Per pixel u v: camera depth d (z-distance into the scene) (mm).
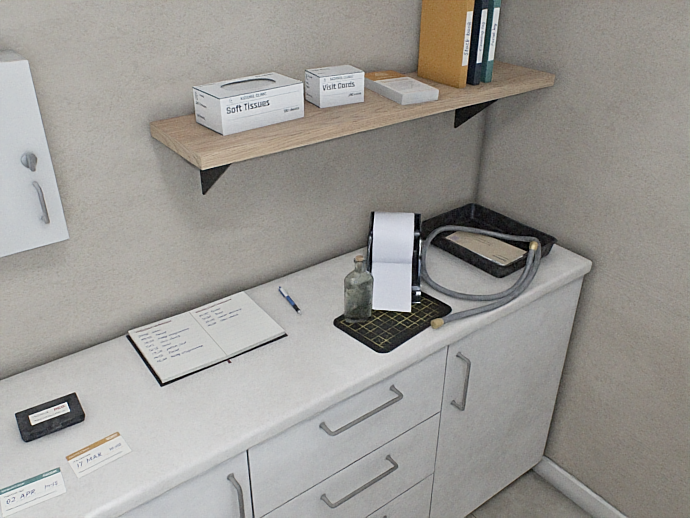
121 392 1322
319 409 1324
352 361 1418
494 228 1986
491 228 1989
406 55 1701
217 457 1193
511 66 1790
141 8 1237
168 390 1329
